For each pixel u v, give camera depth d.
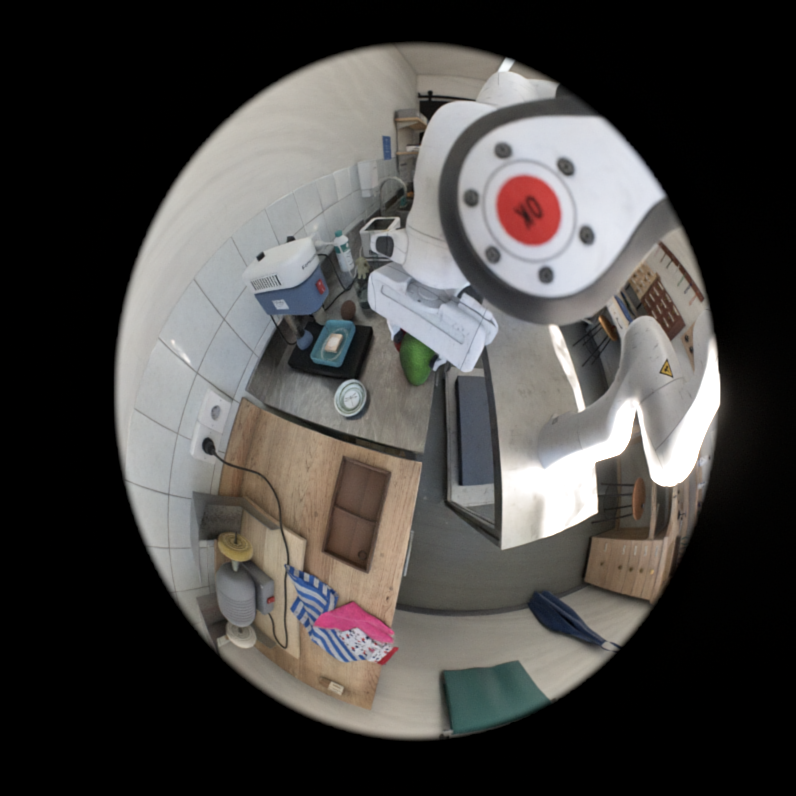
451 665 0.326
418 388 0.505
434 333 0.246
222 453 0.315
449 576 0.942
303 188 0.375
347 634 0.221
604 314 1.478
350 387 0.495
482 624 0.637
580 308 0.051
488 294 0.080
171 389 0.142
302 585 0.257
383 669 0.282
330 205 0.562
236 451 0.363
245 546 0.216
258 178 0.191
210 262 0.183
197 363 0.220
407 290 0.223
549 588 0.781
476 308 0.199
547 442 0.374
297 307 0.333
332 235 0.667
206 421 0.243
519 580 0.871
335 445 0.442
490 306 0.596
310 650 0.173
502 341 0.534
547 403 0.452
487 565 0.958
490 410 0.489
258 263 0.248
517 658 0.274
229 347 0.325
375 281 0.236
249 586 0.168
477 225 0.051
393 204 1.213
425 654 0.408
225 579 0.124
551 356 0.518
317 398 0.493
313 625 0.212
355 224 0.817
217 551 0.200
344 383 0.486
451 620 0.708
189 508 0.154
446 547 1.035
